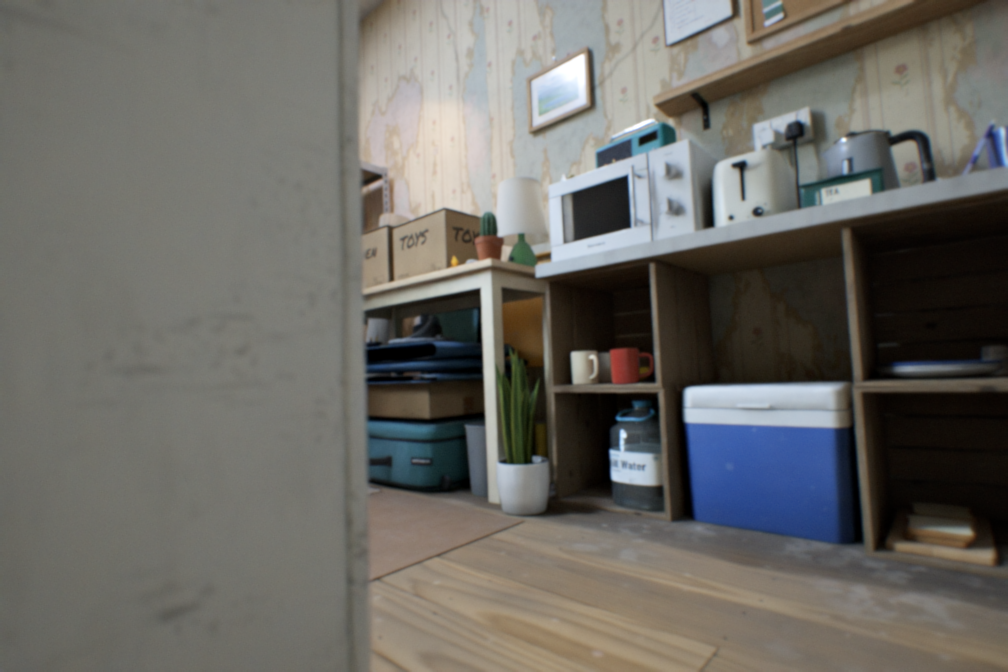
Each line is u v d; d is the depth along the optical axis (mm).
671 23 1731
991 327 1163
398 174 2773
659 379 1296
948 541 961
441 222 1764
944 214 965
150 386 308
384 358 2309
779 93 1519
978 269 1180
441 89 2551
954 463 1200
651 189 1360
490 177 2310
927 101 1288
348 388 404
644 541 1140
